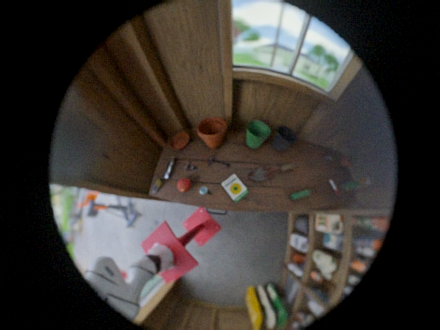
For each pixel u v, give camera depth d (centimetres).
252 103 44.4
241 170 45.3
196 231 81.9
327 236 43.7
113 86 16.3
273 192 40.0
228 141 52.8
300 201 36.6
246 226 107.0
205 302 55.8
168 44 14.2
